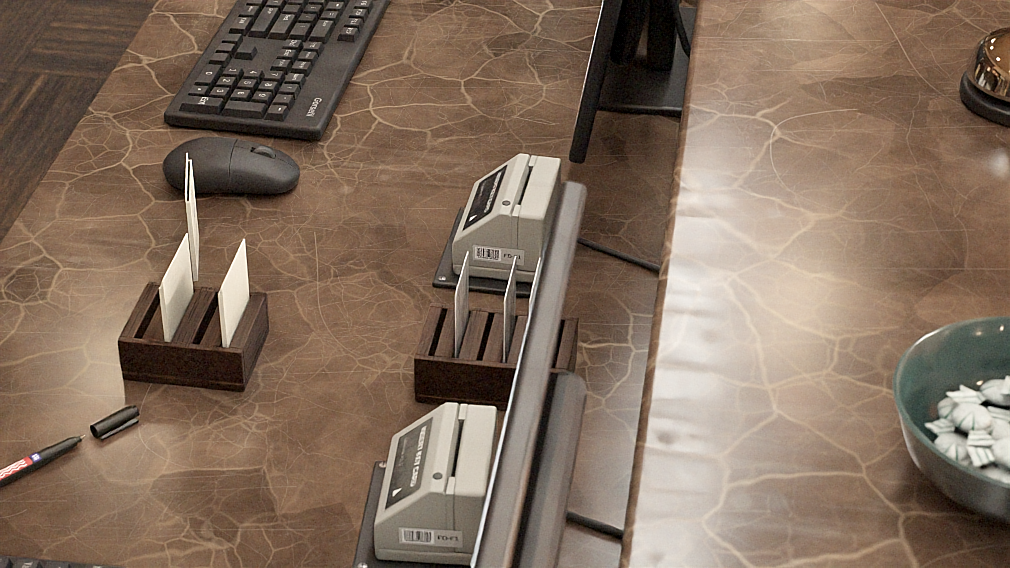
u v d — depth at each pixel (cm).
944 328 100.4
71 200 155.3
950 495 93.8
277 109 163.2
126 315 142.5
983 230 117.3
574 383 93.6
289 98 164.8
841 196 120.2
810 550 93.8
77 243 150.2
